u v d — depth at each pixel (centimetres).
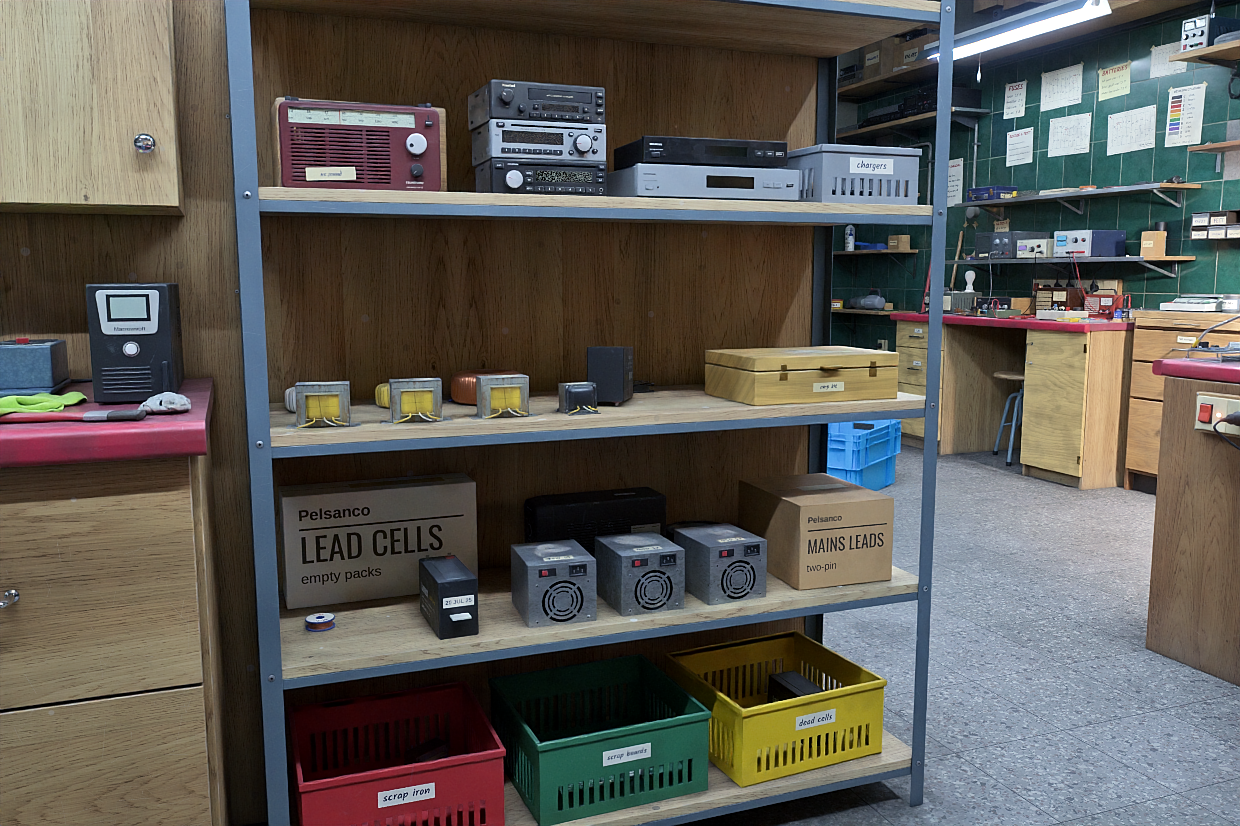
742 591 181.5
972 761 213.5
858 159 175.4
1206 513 258.2
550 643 163.9
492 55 187.9
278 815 151.1
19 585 119.9
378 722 188.3
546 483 202.3
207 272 174.9
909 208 178.5
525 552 172.1
